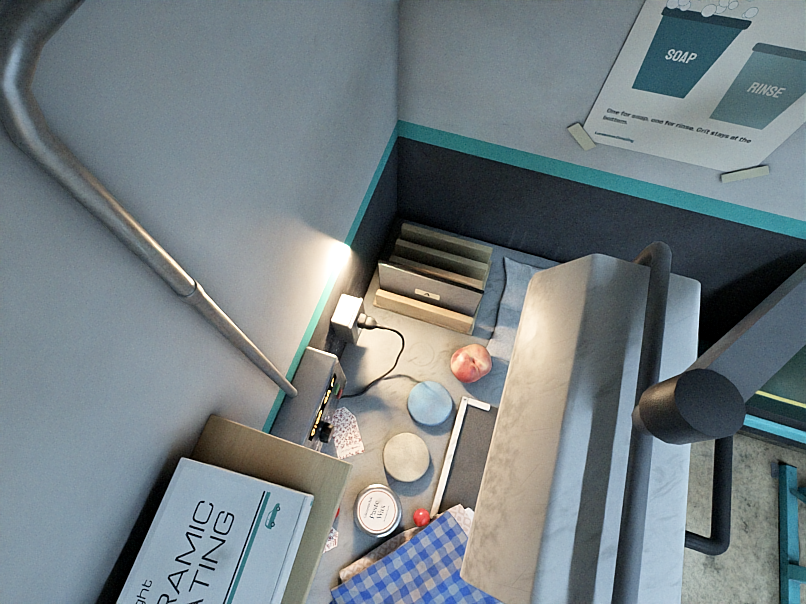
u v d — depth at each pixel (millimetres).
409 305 1042
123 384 337
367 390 1033
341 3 504
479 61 748
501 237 1173
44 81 216
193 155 336
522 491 411
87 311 283
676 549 366
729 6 570
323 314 814
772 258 933
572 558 363
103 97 249
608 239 1044
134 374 346
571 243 1102
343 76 572
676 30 612
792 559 1656
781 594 1641
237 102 370
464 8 678
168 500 395
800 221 829
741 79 642
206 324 427
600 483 385
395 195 1134
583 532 370
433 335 1090
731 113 690
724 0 566
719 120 705
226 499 395
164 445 419
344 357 1067
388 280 1027
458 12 687
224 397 514
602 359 429
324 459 473
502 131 862
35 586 312
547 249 1155
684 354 431
